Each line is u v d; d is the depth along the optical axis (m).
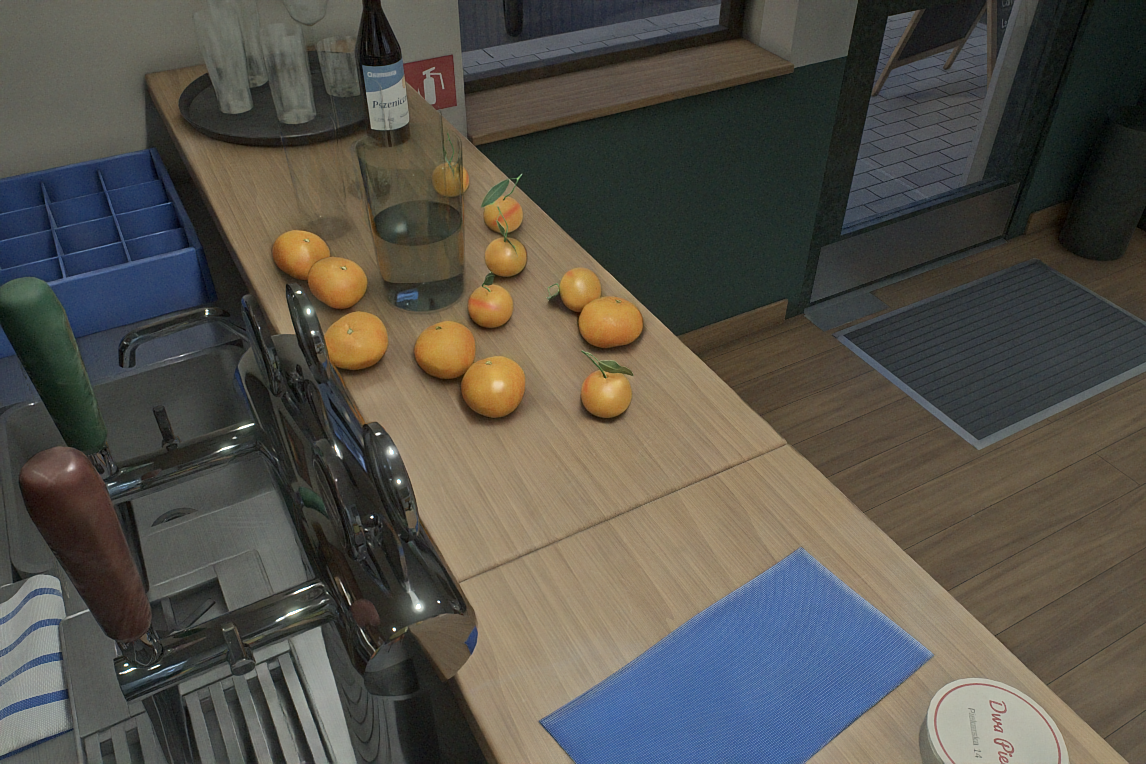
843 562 0.809
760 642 0.741
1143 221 3.428
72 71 1.594
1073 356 2.846
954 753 0.646
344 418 0.632
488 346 1.043
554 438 0.927
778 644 0.740
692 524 0.841
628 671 0.720
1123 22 2.984
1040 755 0.645
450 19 1.873
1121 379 2.765
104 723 0.891
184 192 1.766
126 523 0.639
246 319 0.615
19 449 1.297
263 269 1.161
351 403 0.660
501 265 1.124
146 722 0.892
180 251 1.417
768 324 2.942
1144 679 1.989
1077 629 2.086
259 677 0.931
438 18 1.859
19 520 1.140
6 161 1.622
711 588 0.786
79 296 1.376
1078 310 3.034
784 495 0.869
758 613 0.762
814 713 0.695
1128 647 2.050
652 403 0.969
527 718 0.693
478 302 1.043
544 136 2.142
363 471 0.589
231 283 1.529
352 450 0.604
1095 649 2.046
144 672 0.506
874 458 2.504
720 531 0.835
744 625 0.753
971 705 0.675
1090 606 2.134
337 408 0.639
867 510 2.358
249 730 0.886
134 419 1.389
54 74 1.583
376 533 0.539
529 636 0.748
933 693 0.711
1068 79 3.012
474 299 1.047
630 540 0.826
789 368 2.800
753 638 0.744
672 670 0.721
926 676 0.722
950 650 0.741
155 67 1.654
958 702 0.676
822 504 0.861
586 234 2.373
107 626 0.473
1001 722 0.664
